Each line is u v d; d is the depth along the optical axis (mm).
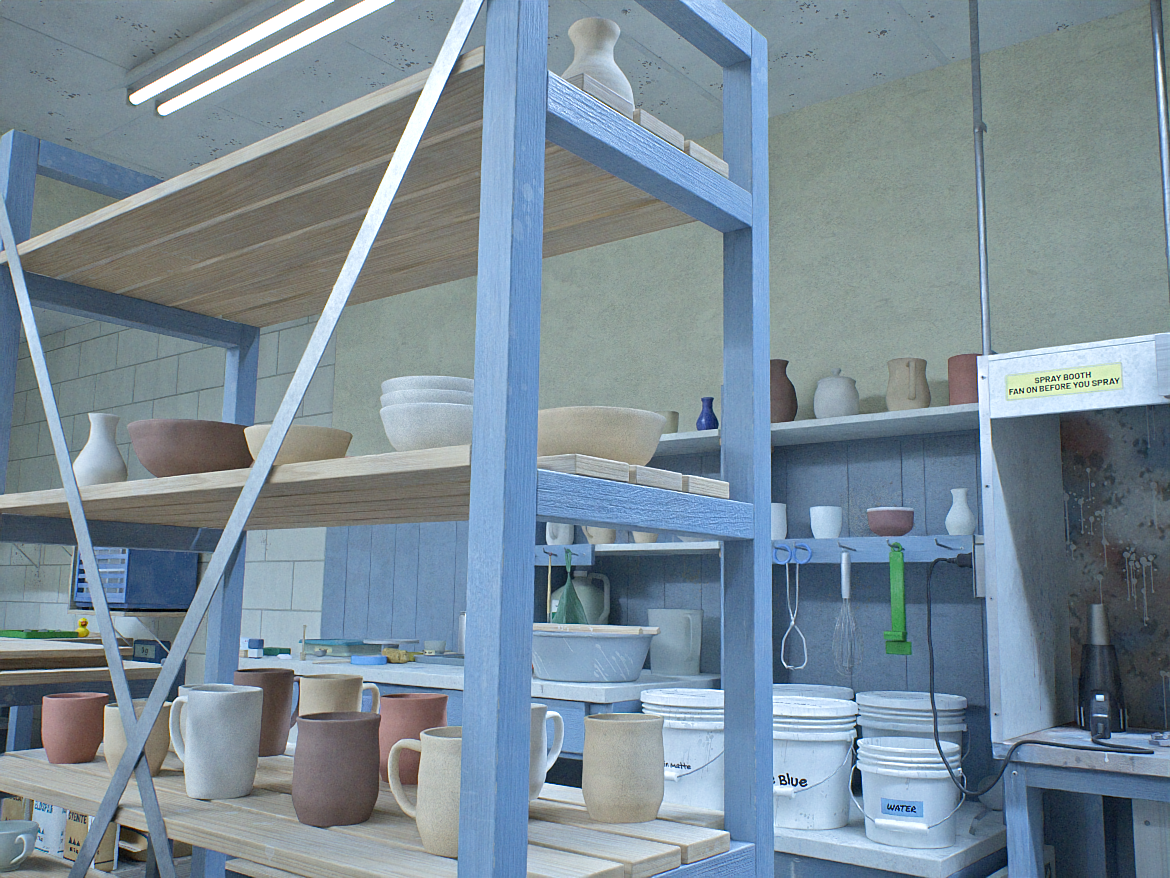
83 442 5603
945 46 2761
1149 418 2282
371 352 4209
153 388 5224
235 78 2806
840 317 2951
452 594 3757
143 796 1066
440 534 3834
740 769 1083
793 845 2129
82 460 1388
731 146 1188
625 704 2522
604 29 1205
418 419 964
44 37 2793
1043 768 1885
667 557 3209
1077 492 2354
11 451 6131
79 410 5676
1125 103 2552
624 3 2589
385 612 3964
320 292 1570
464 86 931
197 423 1207
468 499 1122
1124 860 2351
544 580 3273
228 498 1161
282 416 995
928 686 2670
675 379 3274
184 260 1431
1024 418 2189
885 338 2860
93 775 1301
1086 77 2617
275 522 1527
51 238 1368
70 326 5833
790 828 2199
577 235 1305
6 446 1452
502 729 792
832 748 2216
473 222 1267
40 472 5869
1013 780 1914
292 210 1238
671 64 2878
